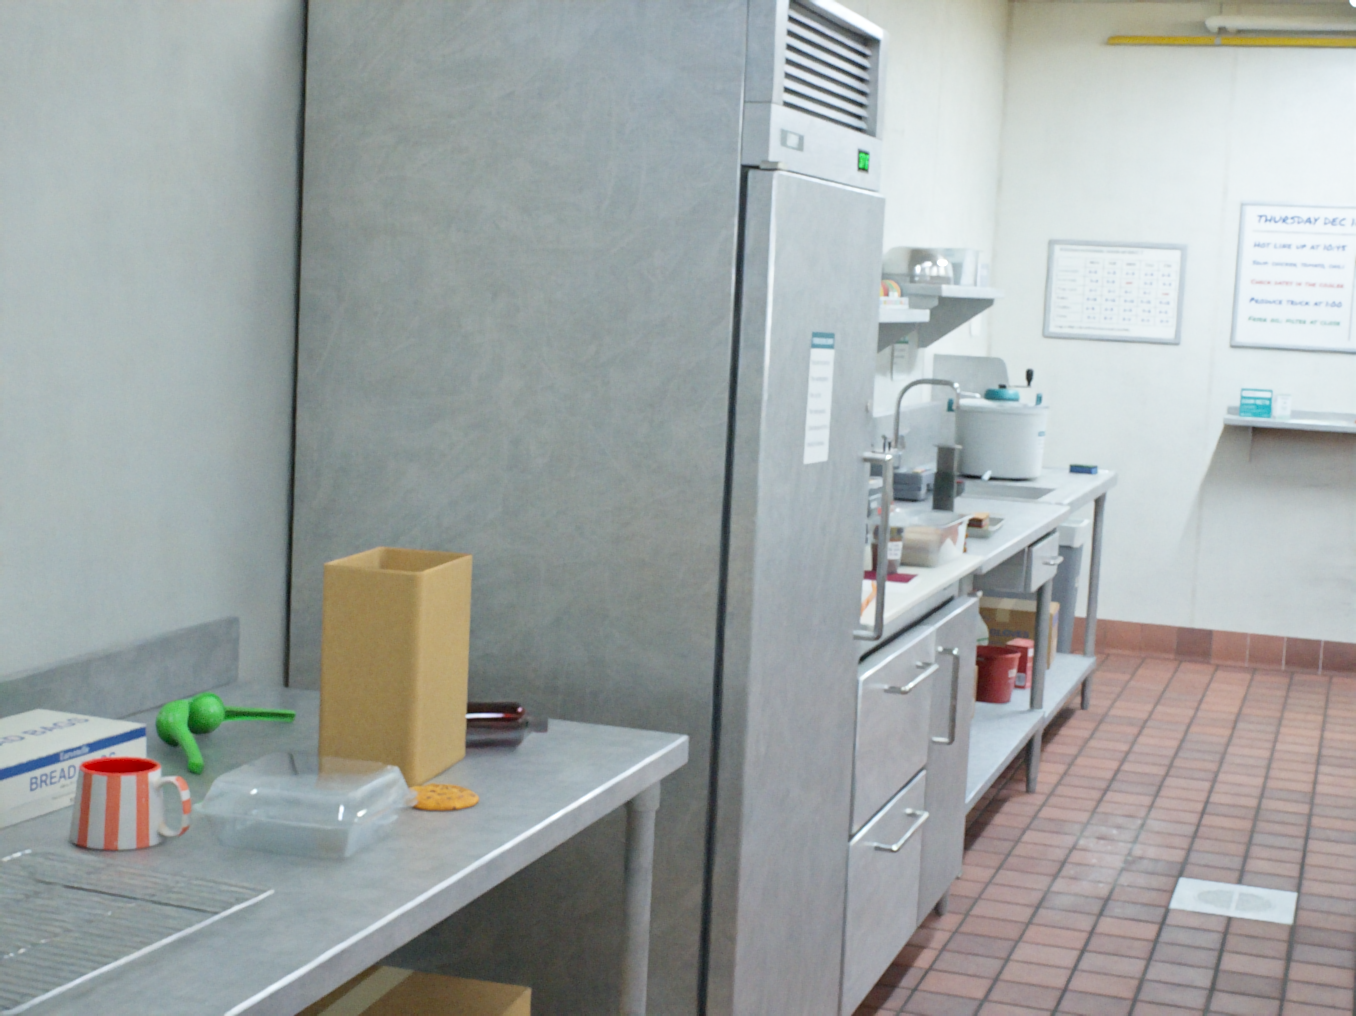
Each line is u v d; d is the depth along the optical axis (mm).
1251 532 9059
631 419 3195
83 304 2836
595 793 2638
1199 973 4909
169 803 2481
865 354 3711
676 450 3177
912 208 7674
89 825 2276
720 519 3165
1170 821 6340
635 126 3151
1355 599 8948
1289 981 4885
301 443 3376
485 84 3221
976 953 4975
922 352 8048
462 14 3223
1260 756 7313
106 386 2903
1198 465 9104
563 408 3228
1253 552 9064
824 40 3418
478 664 3312
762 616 3210
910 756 4428
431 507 3313
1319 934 5262
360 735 2603
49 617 2821
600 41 3157
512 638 3290
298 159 3359
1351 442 8897
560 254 3207
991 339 9336
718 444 3155
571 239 3200
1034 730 6413
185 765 2669
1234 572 9096
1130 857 5901
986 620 7695
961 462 7410
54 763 2413
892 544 4604
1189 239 9031
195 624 3177
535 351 3234
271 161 3279
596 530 3229
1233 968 4958
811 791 3596
